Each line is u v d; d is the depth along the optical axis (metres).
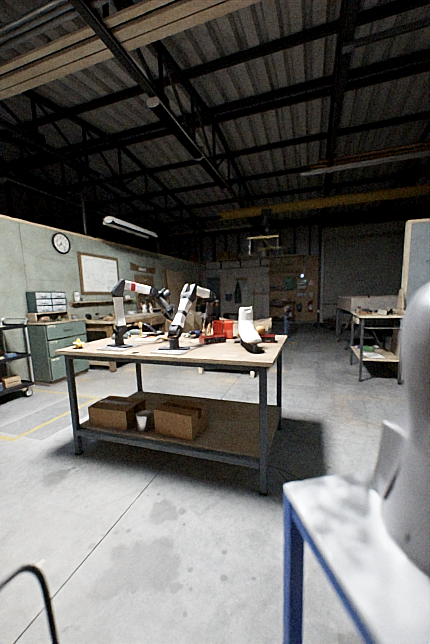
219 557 1.180
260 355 1.529
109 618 0.967
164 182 6.939
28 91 3.577
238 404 2.289
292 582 0.578
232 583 1.073
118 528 1.343
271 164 6.112
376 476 0.550
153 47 2.959
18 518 1.421
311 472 1.718
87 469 1.811
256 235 9.961
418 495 0.416
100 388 3.416
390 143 5.415
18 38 2.297
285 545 0.588
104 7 2.220
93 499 1.540
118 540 1.276
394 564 0.403
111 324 4.059
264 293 10.054
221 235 10.385
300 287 9.551
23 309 3.559
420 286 3.379
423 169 4.861
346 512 0.500
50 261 3.913
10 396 3.222
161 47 2.986
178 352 1.621
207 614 0.971
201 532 1.307
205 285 10.789
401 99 4.336
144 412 1.924
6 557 1.208
